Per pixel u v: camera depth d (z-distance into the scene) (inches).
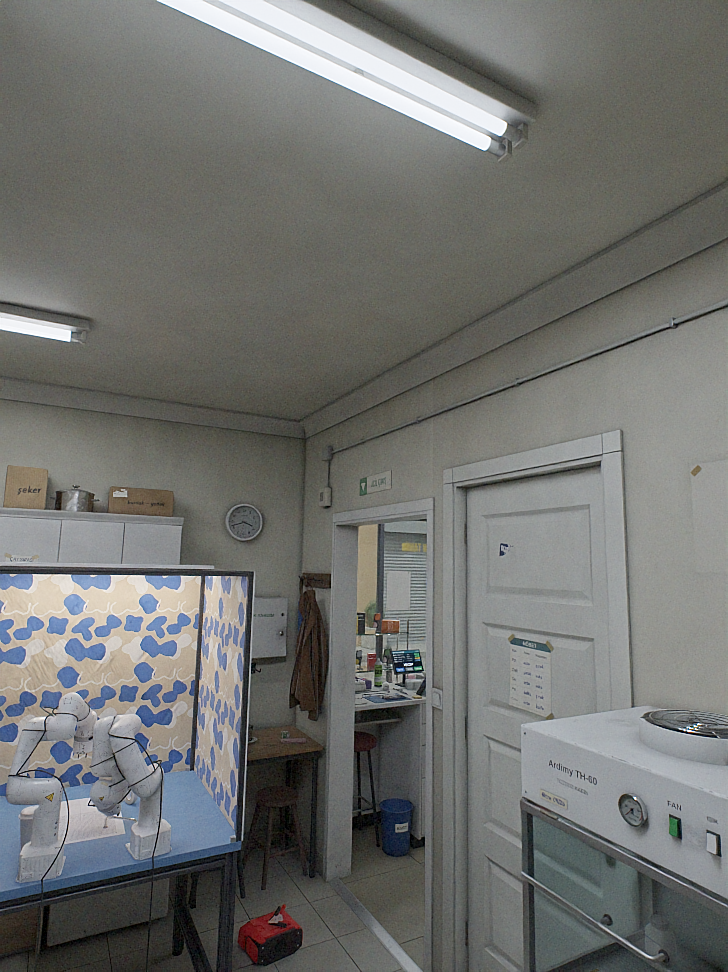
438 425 107.67
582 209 64.50
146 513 134.55
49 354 113.66
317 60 42.99
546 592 84.05
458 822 93.80
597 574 76.15
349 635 141.11
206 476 151.05
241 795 84.74
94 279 82.93
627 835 44.76
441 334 99.89
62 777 102.15
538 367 85.96
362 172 59.19
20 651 101.26
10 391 131.15
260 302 89.12
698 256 65.18
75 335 96.50
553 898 50.03
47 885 72.25
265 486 158.49
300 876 133.57
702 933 57.10
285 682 155.04
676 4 41.00
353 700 139.70
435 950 95.72
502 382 92.81
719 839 38.77
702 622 61.34
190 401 144.77
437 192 62.10
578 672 77.66
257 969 102.65
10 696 99.84
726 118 51.17
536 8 41.50
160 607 113.08
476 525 98.84
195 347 108.34
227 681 97.02
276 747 135.20
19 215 67.85
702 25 42.53
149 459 144.69
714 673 59.81
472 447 98.20
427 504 107.93
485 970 88.14
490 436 94.31
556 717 80.31
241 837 84.03
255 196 63.42
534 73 46.95
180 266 78.77
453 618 98.39
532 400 86.49
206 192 62.91
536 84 48.01
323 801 136.66
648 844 43.20
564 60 45.69
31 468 124.45
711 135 53.20
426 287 83.23
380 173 59.28
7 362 118.81
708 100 49.26
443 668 99.21
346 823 135.36
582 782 48.82
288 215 66.75
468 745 95.92
